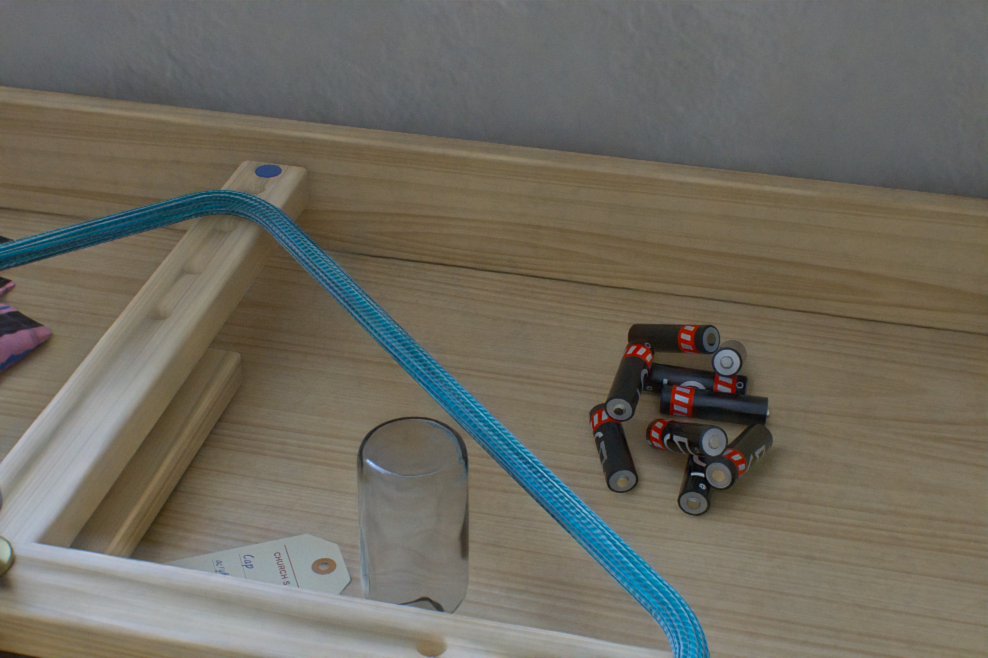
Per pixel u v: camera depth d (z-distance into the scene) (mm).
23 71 890
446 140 820
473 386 758
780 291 811
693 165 826
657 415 740
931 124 785
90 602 548
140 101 883
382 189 832
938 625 626
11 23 874
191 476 699
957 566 655
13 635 551
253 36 844
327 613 545
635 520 677
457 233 837
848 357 782
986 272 779
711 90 801
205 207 761
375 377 763
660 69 801
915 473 706
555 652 530
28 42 879
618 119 822
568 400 749
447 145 816
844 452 718
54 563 565
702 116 810
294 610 546
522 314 812
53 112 854
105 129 852
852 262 793
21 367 767
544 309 816
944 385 763
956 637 621
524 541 665
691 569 651
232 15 840
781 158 813
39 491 598
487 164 810
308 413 738
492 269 844
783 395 755
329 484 695
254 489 692
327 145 826
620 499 689
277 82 856
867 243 785
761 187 783
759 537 669
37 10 866
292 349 783
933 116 782
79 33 868
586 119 826
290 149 832
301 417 736
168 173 858
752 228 795
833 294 805
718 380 742
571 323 805
